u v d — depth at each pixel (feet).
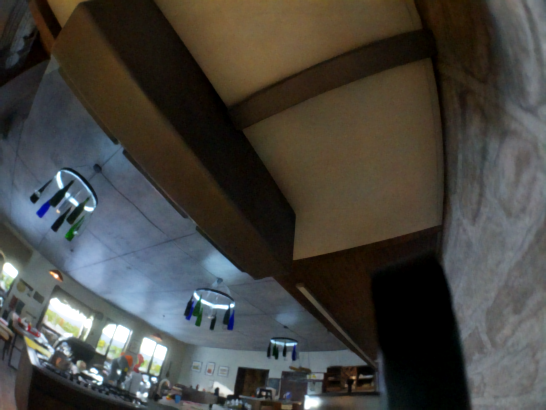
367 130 0.676
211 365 25.444
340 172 0.807
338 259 1.197
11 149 6.190
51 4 0.328
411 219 0.922
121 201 7.626
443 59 0.446
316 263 1.248
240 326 16.760
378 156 0.736
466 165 0.543
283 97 0.599
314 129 0.704
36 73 2.192
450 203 0.811
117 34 0.317
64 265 15.557
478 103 0.376
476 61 0.295
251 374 35.770
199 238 8.545
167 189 0.555
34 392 1.729
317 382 17.676
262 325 15.728
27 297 13.008
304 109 0.660
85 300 19.105
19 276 12.834
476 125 0.408
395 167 0.754
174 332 24.283
